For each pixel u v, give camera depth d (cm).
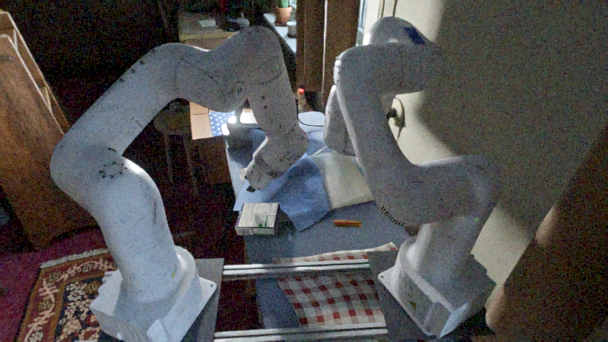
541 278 34.0
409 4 88.3
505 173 67.5
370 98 45.5
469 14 69.8
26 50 165.4
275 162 70.2
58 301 153.9
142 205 42.0
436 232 50.1
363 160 46.0
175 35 281.5
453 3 73.6
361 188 84.3
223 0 263.5
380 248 72.6
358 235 75.5
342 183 86.7
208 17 256.6
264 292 63.8
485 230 75.2
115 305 50.1
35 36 307.4
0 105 137.4
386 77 49.2
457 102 77.2
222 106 48.3
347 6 73.3
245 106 192.3
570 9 51.1
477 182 43.3
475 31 69.0
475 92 71.6
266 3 252.4
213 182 136.2
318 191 84.6
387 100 65.7
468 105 74.1
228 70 46.8
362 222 78.7
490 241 74.2
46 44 313.3
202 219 196.9
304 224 77.4
